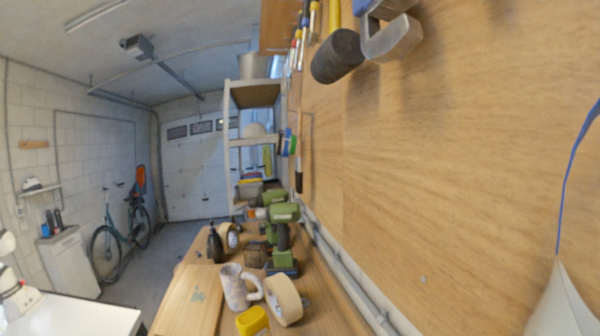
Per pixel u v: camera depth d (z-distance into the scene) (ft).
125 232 6.570
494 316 0.324
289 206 2.127
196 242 2.963
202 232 3.391
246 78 4.182
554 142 0.177
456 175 0.493
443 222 0.556
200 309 1.468
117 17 1.517
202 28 4.268
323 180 1.717
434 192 0.590
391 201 0.833
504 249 0.329
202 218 12.674
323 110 1.567
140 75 4.971
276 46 2.832
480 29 0.283
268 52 3.020
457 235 0.498
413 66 0.585
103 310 0.972
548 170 0.201
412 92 0.622
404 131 0.704
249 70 4.118
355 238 1.206
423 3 0.432
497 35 0.242
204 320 1.348
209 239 2.302
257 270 2.392
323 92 1.528
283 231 2.162
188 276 1.928
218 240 2.360
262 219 2.104
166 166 10.904
